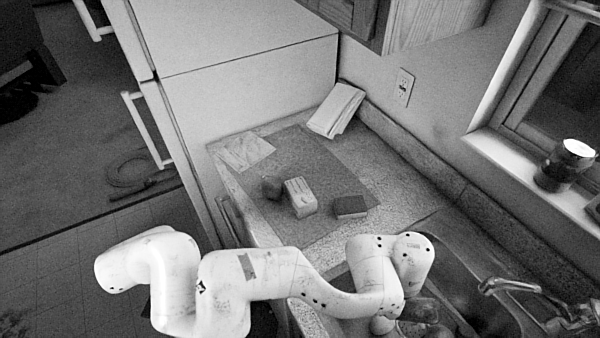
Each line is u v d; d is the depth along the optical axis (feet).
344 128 3.827
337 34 3.817
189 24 2.918
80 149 8.284
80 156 8.102
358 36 2.136
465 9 2.116
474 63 2.519
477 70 2.519
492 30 2.296
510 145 2.745
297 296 1.644
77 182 7.492
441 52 2.753
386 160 3.663
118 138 8.571
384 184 3.414
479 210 2.964
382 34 1.927
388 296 1.585
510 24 2.173
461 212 3.153
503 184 2.703
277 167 3.583
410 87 3.218
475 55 2.486
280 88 3.927
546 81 2.400
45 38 12.921
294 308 2.530
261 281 1.546
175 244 1.709
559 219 2.385
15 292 5.686
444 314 3.050
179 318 1.685
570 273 2.401
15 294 5.661
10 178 7.601
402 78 3.263
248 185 3.405
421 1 1.878
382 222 3.081
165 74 3.112
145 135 3.559
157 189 7.320
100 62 11.481
